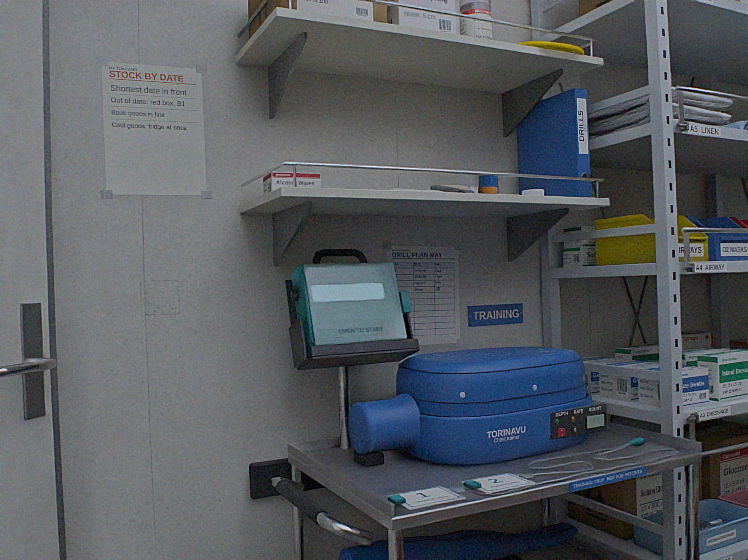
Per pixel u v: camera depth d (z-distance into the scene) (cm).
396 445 142.4
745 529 167.5
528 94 177.2
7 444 117.2
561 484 124.4
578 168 164.6
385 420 140.2
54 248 137.6
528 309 190.2
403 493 120.7
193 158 150.2
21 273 122.0
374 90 170.3
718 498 184.1
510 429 140.1
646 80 212.5
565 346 195.9
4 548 115.3
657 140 153.2
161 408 146.4
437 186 151.1
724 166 204.1
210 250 151.7
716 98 170.5
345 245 166.1
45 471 125.8
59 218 138.1
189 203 149.8
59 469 129.4
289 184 148.3
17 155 121.8
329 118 164.8
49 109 129.9
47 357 127.7
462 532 158.4
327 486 133.2
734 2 164.3
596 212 202.0
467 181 182.0
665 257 152.3
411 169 140.7
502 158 187.2
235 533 153.0
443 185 165.5
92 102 141.2
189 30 150.3
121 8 143.9
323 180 163.9
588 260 185.9
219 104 153.1
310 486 158.8
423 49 149.7
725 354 167.0
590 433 156.3
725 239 166.7
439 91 178.7
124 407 143.1
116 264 142.9
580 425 149.6
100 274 141.5
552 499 188.9
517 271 188.8
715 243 165.1
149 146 146.1
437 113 178.3
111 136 142.6
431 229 176.8
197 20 151.1
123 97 143.8
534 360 147.0
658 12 152.0
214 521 150.9
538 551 173.0
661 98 151.8
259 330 156.3
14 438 118.9
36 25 126.9
